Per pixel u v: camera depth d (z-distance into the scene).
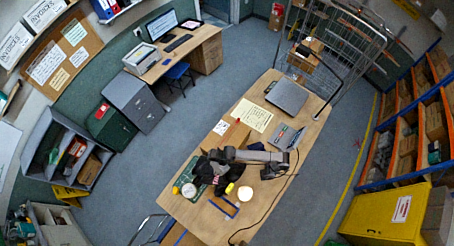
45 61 0.698
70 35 0.764
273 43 2.666
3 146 0.610
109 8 0.789
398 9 0.843
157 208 2.010
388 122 1.835
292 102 1.304
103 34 1.094
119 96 1.573
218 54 2.224
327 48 2.606
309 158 2.144
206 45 1.867
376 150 1.999
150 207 2.012
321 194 2.036
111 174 2.109
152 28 1.448
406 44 1.224
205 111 2.299
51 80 0.888
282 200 2.028
